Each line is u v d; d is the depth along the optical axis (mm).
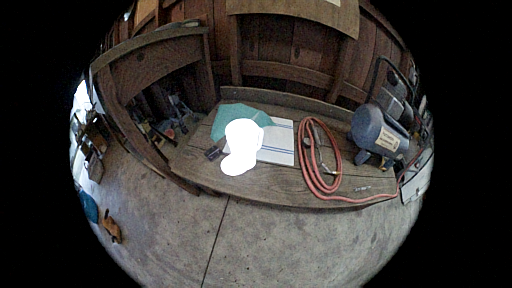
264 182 350
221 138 473
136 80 183
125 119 172
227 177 359
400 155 191
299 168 383
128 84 158
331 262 297
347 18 140
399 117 155
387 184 263
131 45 89
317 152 428
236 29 371
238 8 264
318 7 170
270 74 574
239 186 340
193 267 315
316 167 351
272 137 480
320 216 571
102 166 558
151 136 464
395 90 128
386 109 191
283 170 378
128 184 605
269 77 631
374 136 242
